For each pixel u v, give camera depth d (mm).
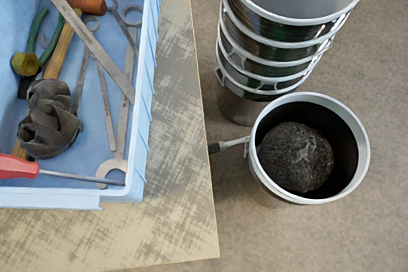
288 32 778
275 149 1041
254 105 1202
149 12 531
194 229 530
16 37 582
